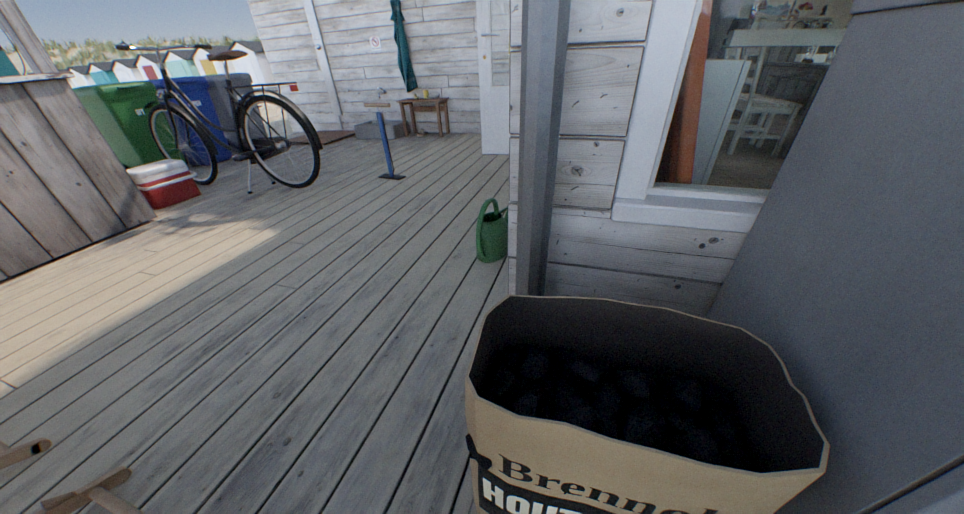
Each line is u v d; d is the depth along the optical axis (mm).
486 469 413
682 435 419
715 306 644
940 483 225
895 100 304
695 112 612
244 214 2222
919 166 274
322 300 1353
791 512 364
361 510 706
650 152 566
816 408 354
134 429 888
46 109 1647
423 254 1639
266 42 4380
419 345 1115
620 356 534
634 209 606
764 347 400
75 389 1013
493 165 2941
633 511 367
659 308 453
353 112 4640
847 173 356
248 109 2260
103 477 733
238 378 1026
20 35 1511
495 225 1465
